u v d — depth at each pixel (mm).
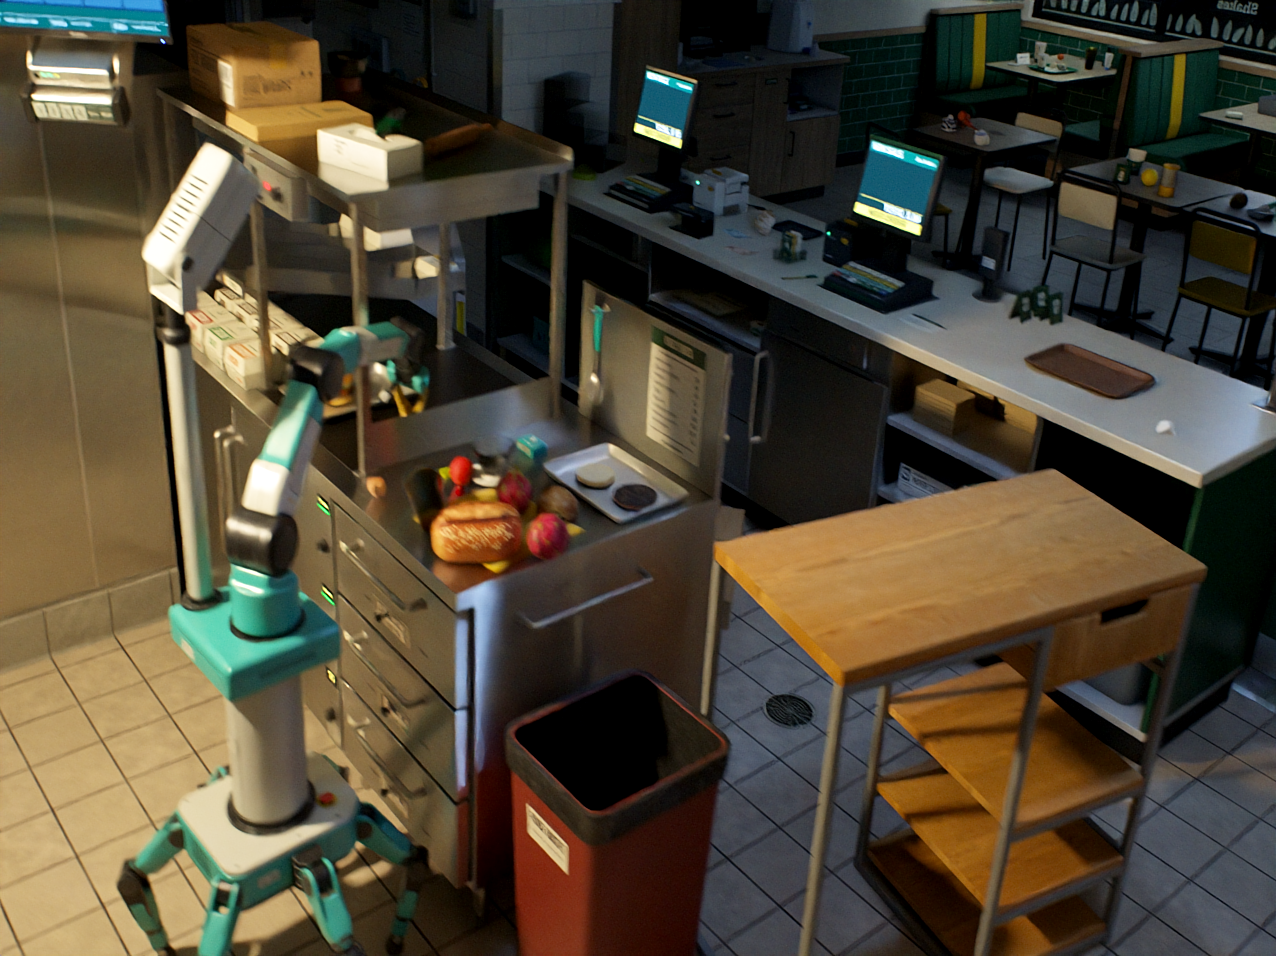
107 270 3880
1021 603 2757
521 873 3010
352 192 2978
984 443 4343
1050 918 3339
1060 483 3268
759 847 3600
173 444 4273
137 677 4087
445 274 3912
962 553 2927
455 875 3126
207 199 2514
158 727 3883
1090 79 10011
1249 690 4408
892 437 4536
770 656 4405
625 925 2888
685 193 5517
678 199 5502
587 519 3122
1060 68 10137
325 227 4273
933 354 4214
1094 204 6808
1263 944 3403
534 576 2931
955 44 10645
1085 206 6862
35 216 3697
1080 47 10789
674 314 5444
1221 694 4296
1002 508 3130
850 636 2605
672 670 3377
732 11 9101
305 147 3302
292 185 3140
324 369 2757
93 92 3204
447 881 3416
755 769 3888
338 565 3300
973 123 8236
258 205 3453
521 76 5971
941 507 3114
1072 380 4042
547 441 3478
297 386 2768
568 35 6066
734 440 5087
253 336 3767
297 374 2771
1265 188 9832
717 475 3231
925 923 3393
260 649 2713
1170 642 2986
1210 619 3954
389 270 3970
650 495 3215
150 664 4149
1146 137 9464
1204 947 3381
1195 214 6656
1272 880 3614
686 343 3215
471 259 6347
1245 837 3761
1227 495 3722
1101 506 3172
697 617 3372
